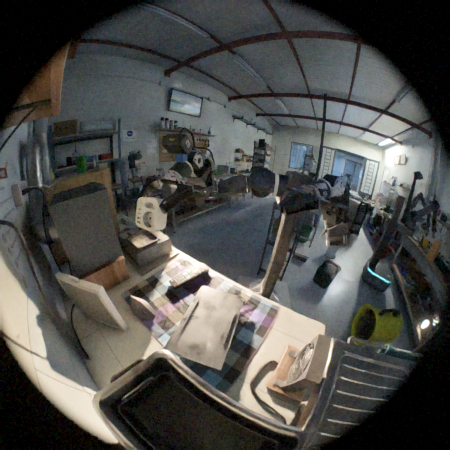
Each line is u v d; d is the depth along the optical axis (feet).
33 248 0.958
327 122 11.854
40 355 0.296
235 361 1.081
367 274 4.801
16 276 0.452
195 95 7.814
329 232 1.416
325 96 6.417
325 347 0.765
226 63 5.390
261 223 10.150
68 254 1.136
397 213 3.614
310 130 16.467
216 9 1.562
